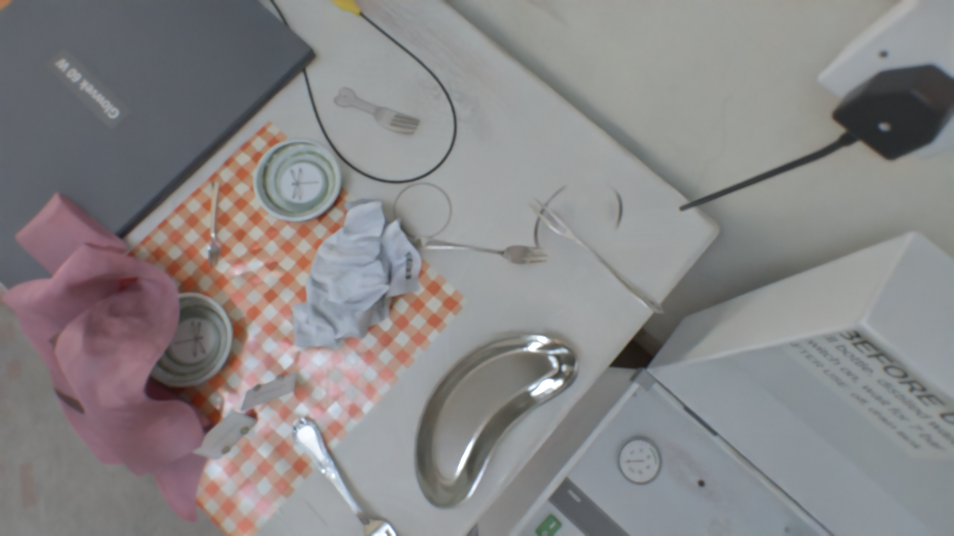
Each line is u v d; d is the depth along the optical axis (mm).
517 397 512
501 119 575
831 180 425
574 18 499
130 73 563
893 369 459
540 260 529
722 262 663
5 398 1207
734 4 364
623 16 450
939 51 262
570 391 520
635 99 529
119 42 570
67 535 1152
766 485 608
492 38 640
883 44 279
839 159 403
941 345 331
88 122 552
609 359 528
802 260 538
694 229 553
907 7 259
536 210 549
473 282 540
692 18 399
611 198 559
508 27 595
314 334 525
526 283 540
